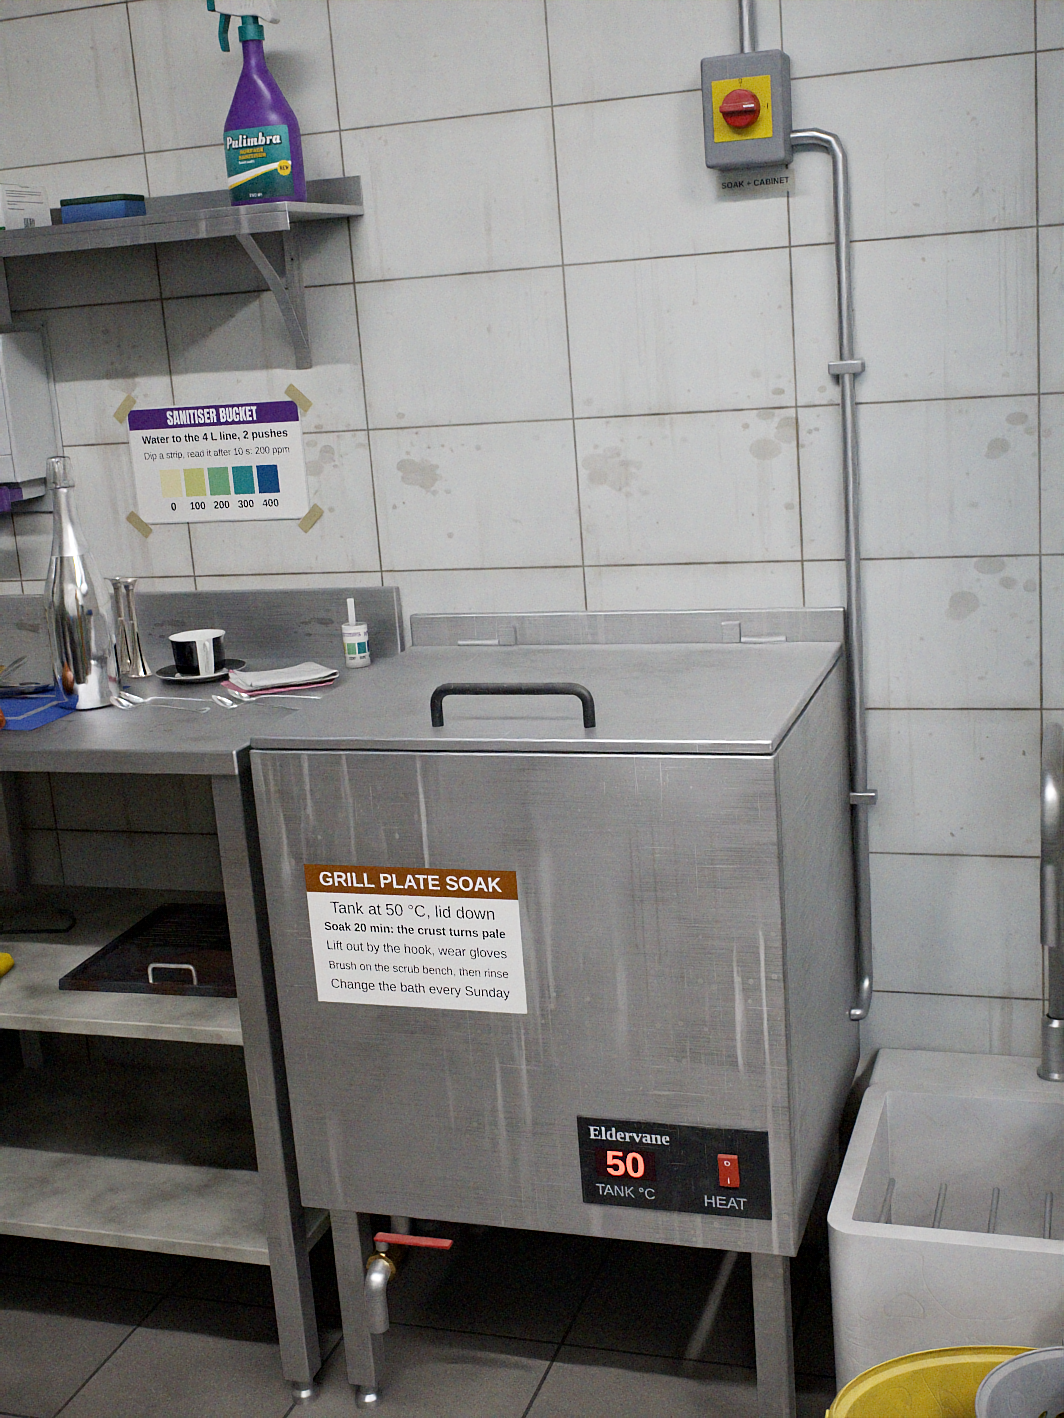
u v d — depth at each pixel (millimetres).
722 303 2248
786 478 2276
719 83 2118
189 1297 2520
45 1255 2666
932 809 2322
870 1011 2418
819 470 2261
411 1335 2385
